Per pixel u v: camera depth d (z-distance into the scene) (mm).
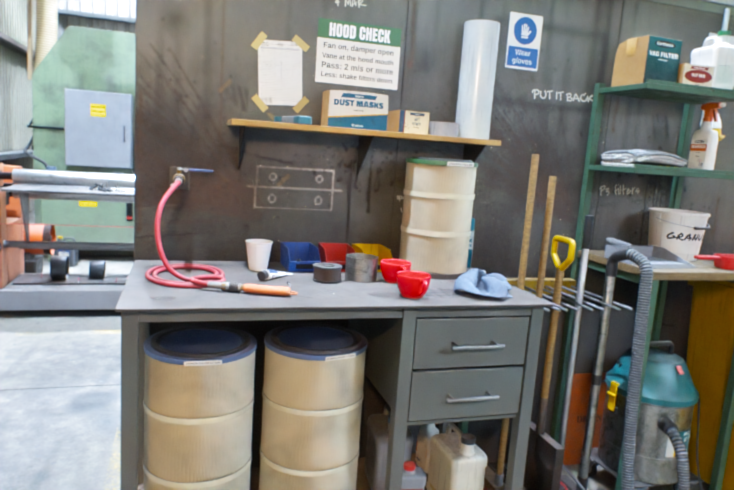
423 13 2114
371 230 2198
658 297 2621
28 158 8979
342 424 1805
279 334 1885
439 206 1980
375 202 2184
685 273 2078
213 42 1928
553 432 2580
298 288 1736
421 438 2259
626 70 2221
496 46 2060
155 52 1883
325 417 1766
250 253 1924
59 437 2517
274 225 2089
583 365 2592
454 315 1714
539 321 1797
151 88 1897
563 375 2530
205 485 1682
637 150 2213
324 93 1997
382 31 2077
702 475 2498
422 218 2001
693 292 2524
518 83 2269
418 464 2282
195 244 2021
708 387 2459
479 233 2331
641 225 2551
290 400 1763
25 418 2661
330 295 1680
